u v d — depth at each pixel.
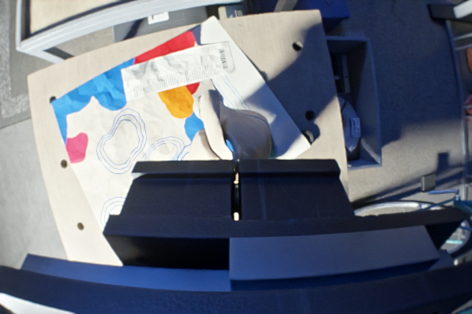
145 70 0.415
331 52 1.169
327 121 0.444
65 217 0.450
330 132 0.447
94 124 0.424
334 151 0.452
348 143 1.162
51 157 0.431
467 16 1.128
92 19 0.382
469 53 1.158
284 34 0.417
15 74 1.122
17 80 1.128
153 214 0.052
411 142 1.277
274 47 0.421
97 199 0.446
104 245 0.462
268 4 0.928
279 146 0.441
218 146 0.165
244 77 0.423
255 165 0.061
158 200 0.055
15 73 1.121
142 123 0.424
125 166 0.437
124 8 0.381
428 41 1.190
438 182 1.323
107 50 0.408
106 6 0.394
